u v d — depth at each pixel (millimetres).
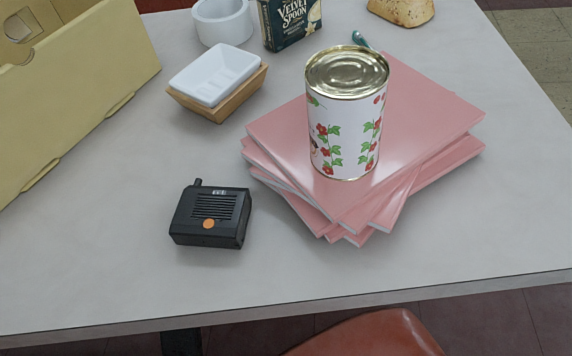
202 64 558
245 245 415
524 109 508
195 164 495
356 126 329
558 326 1026
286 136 435
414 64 586
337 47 349
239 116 545
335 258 397
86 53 503
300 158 413
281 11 589
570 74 1645
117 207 461
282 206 443
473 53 591
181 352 588
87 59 507
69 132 519
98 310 383
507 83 542
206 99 498
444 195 434
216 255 410
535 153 461
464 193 434
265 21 596
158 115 560
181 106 569
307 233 418
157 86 604
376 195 386
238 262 403
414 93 463
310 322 1087
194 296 384
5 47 603
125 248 425
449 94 457
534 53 1754
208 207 410
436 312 1076
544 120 493
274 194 455
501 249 388
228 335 1082
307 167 404
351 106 310
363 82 318
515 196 426
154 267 407
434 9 655
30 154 481
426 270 381
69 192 482
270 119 455
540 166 448
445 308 1080
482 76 556
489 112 510
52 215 462
